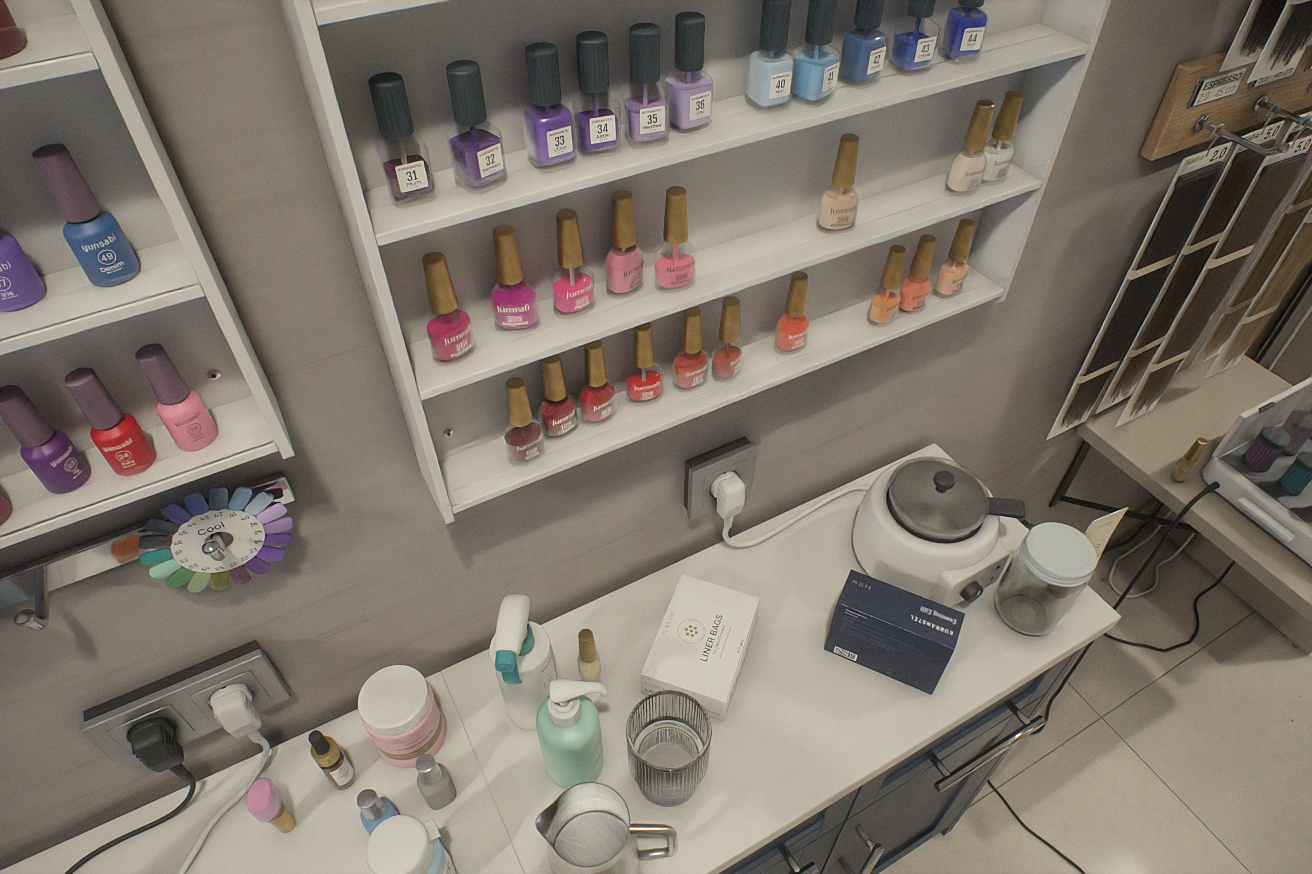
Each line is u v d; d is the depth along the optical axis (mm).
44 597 598
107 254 454
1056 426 1288
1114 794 1571
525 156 569
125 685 729
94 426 512
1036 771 1604
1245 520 1274
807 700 904
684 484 954
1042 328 1145
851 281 850
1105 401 1331
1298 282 1536
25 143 431
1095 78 854
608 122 550
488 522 831
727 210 706
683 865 787
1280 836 1511
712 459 924
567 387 747
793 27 621
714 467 923
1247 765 1606
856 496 1104
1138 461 1361
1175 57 898
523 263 638
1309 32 858
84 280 471
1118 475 1727
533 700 833
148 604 684
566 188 546
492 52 523
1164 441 1392
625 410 768
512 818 818
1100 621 969
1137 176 1016
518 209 605
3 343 434
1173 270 1143
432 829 711
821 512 1086
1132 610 1855
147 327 526
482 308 646
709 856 792
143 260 485
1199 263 1164
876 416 1074
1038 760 1619
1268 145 1039
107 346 521
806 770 850
